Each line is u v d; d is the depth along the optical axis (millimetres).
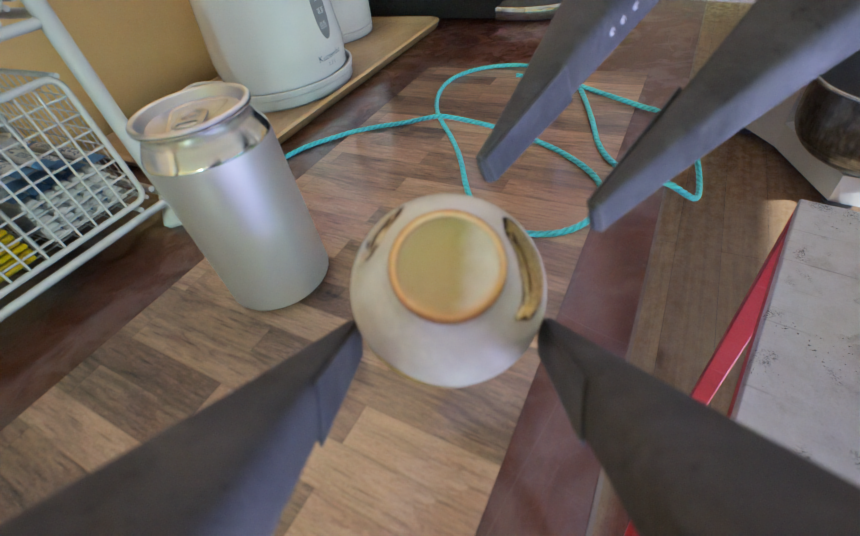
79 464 216
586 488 178
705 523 53
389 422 210
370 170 385
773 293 396
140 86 547
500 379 219
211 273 311
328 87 505
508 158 154
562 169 345
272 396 85
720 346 647
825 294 388
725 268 1518
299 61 470
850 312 371
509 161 156
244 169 208
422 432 204
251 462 67
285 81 478
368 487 189
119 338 276
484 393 214
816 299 385
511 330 112
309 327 261
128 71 531
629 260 266
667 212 1769
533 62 160
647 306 1447
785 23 122
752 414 322
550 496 178
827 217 455
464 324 103
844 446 298
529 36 585
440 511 179
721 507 53
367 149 414
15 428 237
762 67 118
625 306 242
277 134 438
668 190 1870
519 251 117
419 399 217
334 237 322
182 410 231
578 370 97
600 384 90
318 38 475
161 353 262
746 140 2060
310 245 263
